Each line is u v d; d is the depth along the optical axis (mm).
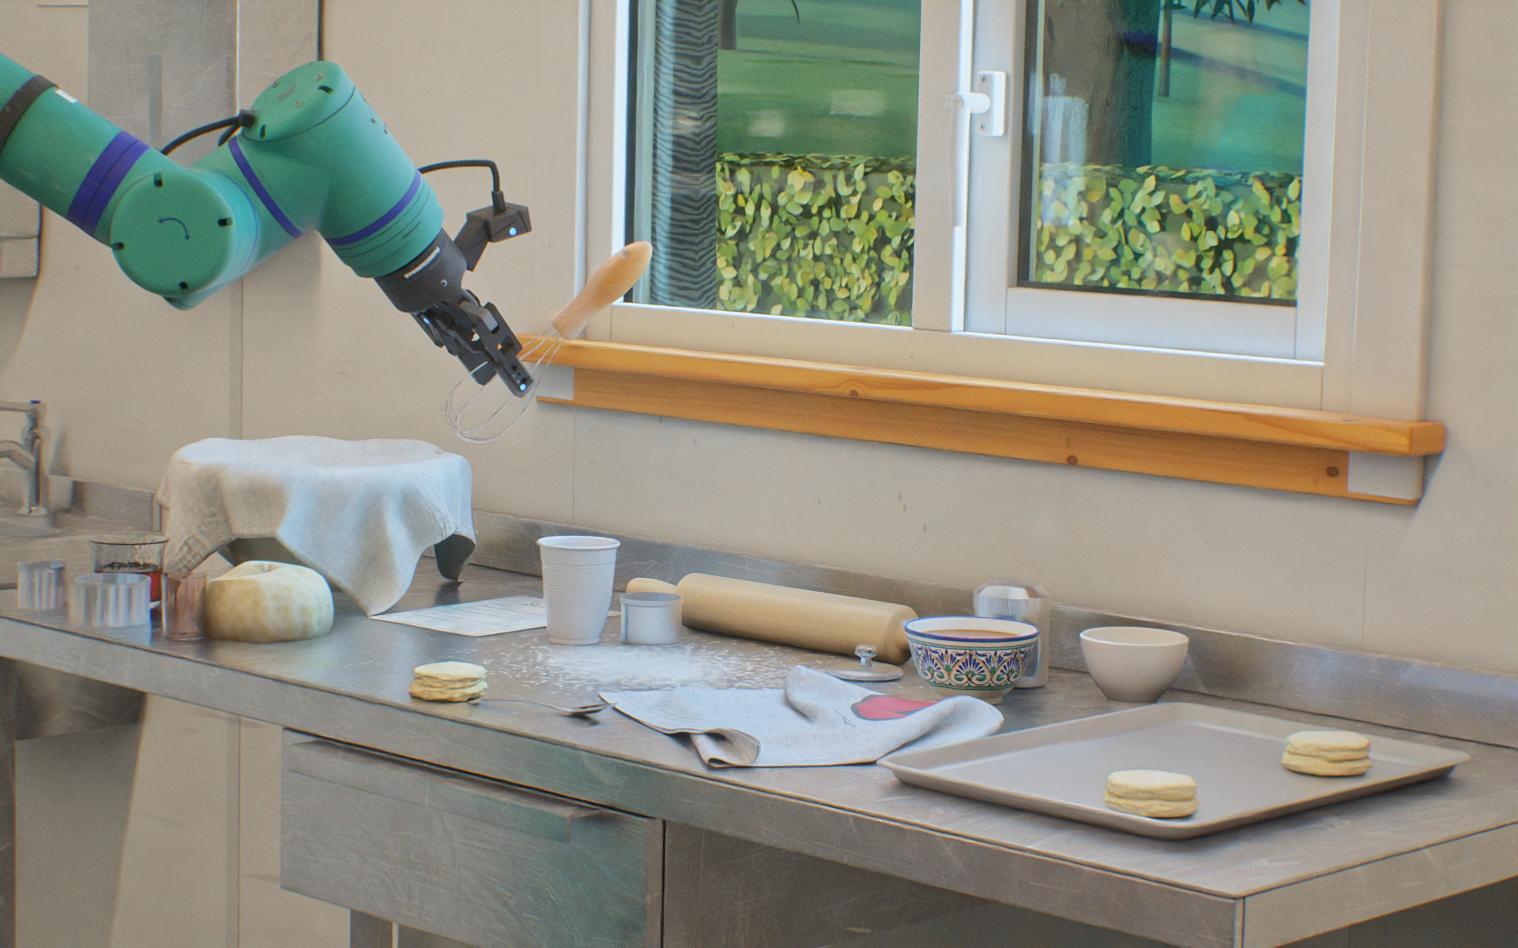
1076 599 2957
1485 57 2622
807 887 2661
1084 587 2950
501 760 2622
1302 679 2768
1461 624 2671
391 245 2699
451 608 3216
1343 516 2747
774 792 2405
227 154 2665
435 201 2728
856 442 3138
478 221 2790
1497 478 2639
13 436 4184
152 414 3963
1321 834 2294
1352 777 2491
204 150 3634
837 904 2690
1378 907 2240
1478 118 2630
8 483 4170
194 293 2522
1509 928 2658
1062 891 2215
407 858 2725
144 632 3038
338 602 3246
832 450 3161
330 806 2795
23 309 4149
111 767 4074
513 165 3465
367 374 3663
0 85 2526
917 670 2780
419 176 2719
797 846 2391
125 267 2512
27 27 4101
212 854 3933
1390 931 2740
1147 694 2768
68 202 2538
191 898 3970
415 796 2659
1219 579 2842
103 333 4026
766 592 3050
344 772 2723
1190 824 2246
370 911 2765
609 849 2546
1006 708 2752
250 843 3877
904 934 3135
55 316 4098
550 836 2543
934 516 3073
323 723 2785
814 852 2379
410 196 2698
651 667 2910
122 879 4073
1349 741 2495
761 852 2616
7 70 2537
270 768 3839
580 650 2995
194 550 3204
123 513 3992
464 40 3508
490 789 2613
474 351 2779
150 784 4016
